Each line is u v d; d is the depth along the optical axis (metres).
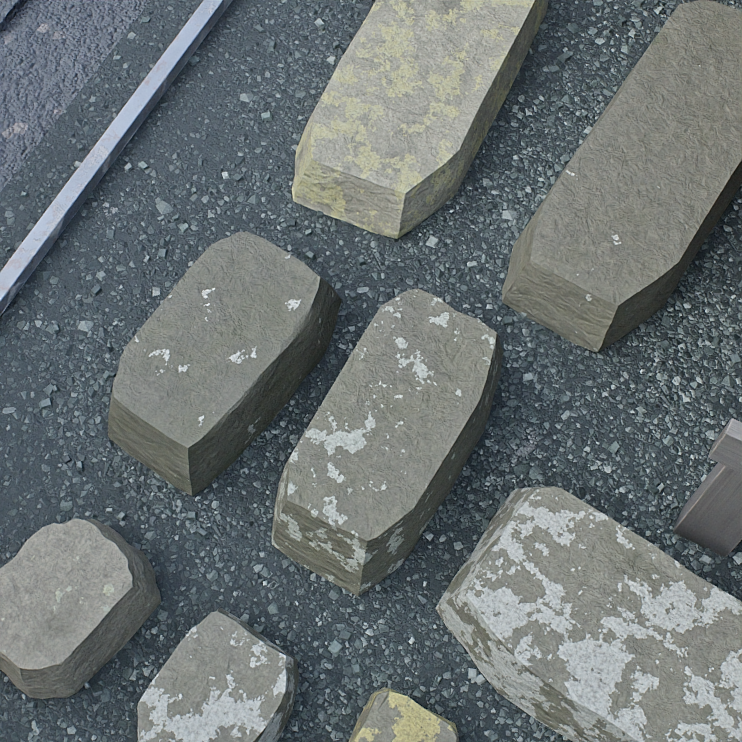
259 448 1.531
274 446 1.533
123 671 1.408
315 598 1.450
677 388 1.578
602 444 1.542
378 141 1.647
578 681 1.325
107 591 1.368
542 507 1.410
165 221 1.674
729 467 1.315
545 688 1.332
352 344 1.597
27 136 1.795
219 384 1.459
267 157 1.723
